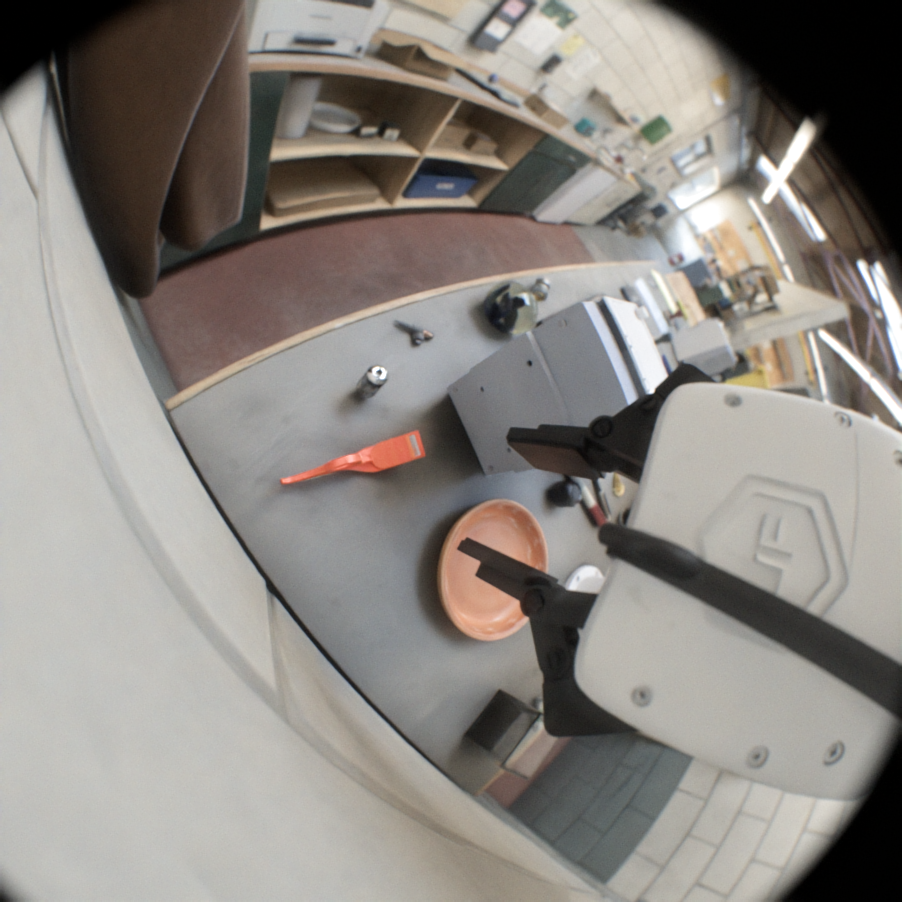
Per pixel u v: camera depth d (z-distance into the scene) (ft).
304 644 0.742
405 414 1.100
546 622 0.327
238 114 0.502
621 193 5.904
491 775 1.142
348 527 0.989
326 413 0.989
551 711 0.278
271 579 0.883
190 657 0.169
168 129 0.364
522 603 0.345
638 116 3.497
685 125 3.351
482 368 0.853
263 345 3.785
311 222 4.061
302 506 0.938
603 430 0.341
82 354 0.240
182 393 0.812
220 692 0.172
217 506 0.936
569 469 0.431
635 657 0.192
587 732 0.237
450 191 4.771
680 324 3.048
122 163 0.381
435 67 1.678
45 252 0.178
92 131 0.235
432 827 0.319
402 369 1.111
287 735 0.213
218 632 0.265
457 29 1.431
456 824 0.399
